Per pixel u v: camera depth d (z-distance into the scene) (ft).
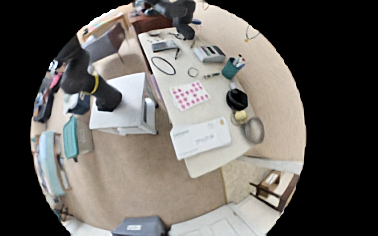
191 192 3.343
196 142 1.062
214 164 1.051
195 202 3.288
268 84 0.630
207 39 1.221
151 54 1.234
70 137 2.408
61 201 3.365
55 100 4.332
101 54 2.727
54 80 3.253
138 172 3.488
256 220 1.453
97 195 3.428
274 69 0.395
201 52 1.071
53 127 4.010
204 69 1.171
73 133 2.392
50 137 2.696
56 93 4.451
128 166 3.521
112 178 3.494
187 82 1.155
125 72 3.938
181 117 1.114
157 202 3.347
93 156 3.612
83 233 1.880
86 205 3.366
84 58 0.545
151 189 3.410
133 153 3.560
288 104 0.403
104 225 3.212
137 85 1.674
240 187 3.235
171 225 3.195
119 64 4.036
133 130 2.902
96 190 3.456
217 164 1.050
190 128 1.078
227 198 3.223
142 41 1.297
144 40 1.299
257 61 0.597
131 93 1.663
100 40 1.857
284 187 1.492
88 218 3.251
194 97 1.120
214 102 1.118
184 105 1.114
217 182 3.332
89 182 3.503
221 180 3.331
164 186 3.407
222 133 1.059
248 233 0.982
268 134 0.921
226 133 1.057
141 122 1.643
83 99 3.236
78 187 3.488
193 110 1.117
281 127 0.625
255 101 1.023
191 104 1.113
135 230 2.245
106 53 2.805
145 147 3.564
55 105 4.244
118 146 3.605
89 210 3.328
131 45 4.208
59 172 2.908
